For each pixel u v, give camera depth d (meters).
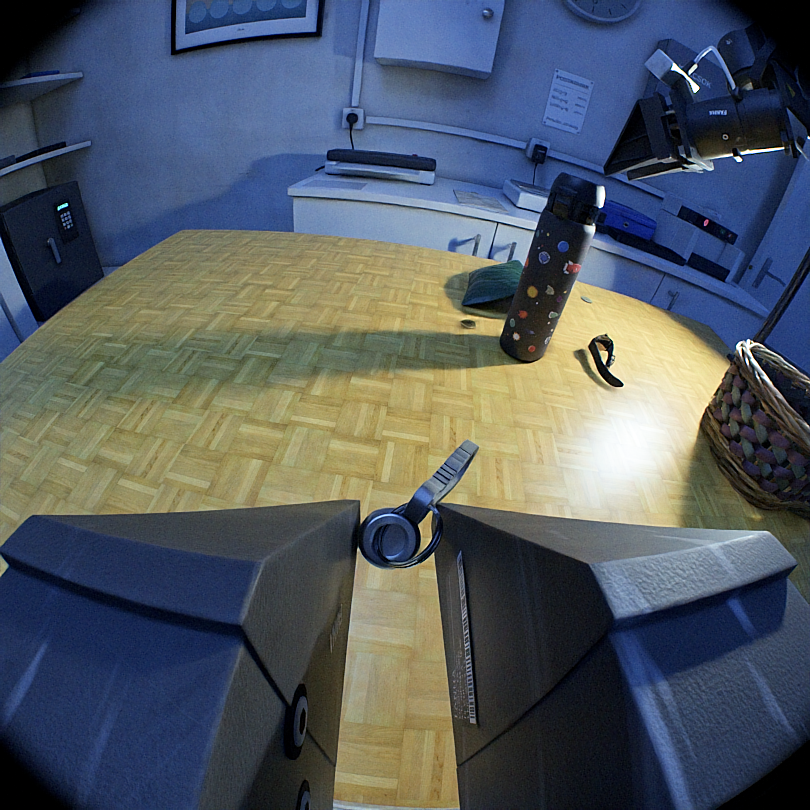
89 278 1.185
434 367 0.423
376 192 0.751
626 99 0.793
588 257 0.813
